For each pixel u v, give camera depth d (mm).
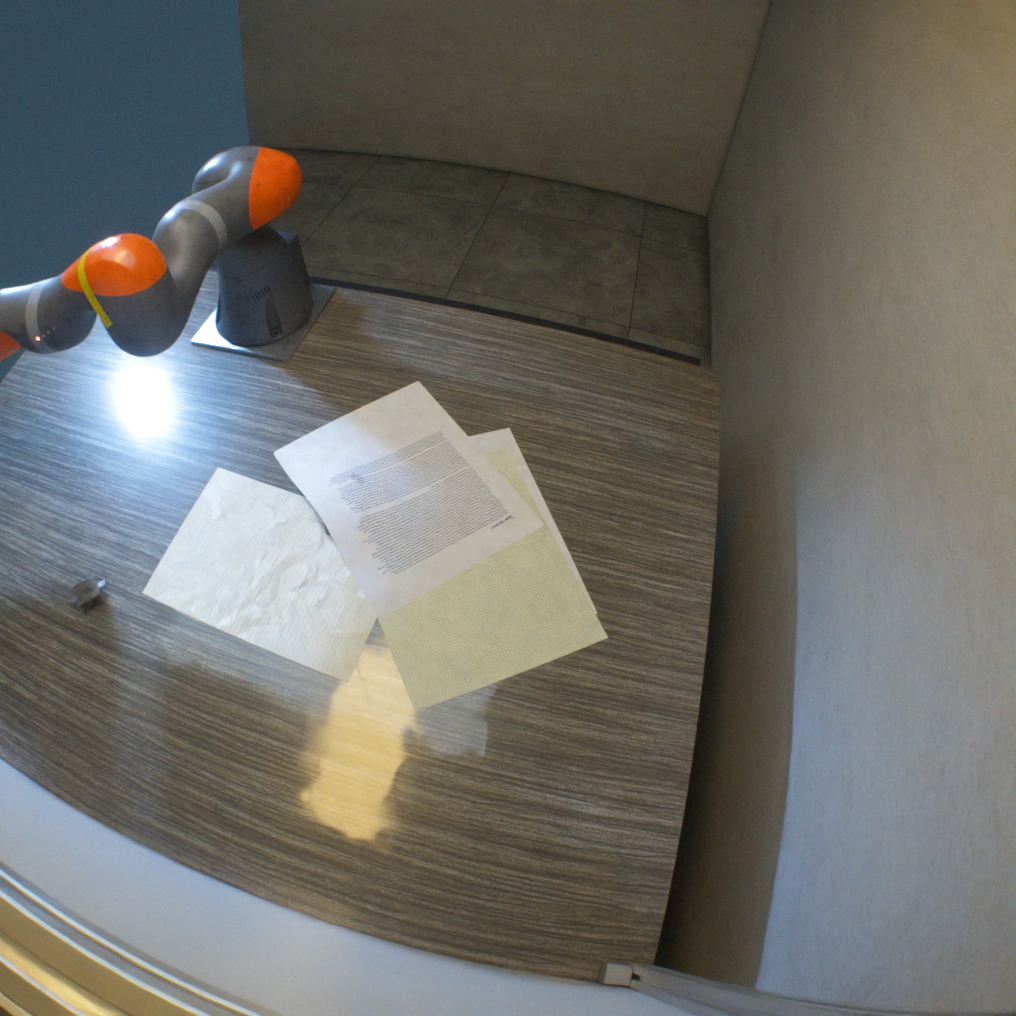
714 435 1371
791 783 1052
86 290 804
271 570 1094
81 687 919
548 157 3369
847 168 1335
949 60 768
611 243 3153
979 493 712
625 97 2952
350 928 779
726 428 2226
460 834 884
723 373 2431
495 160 3450
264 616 1045
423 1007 377
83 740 868
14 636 942
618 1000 589
